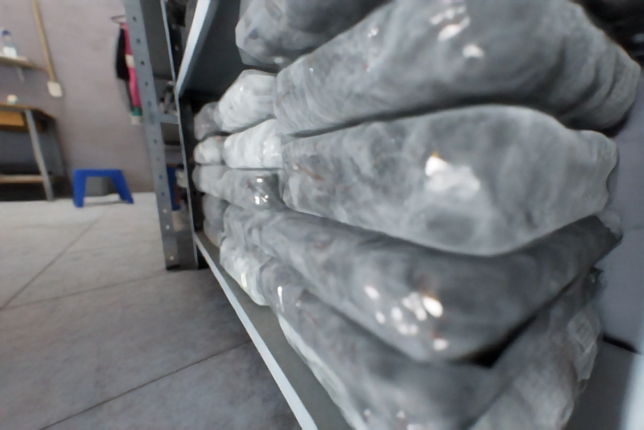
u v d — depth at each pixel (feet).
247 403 1.123
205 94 2.467
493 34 0.313
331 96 0.524
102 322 1.731
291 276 0.735
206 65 1.817
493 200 0.358
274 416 1.064
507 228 0.354
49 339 1.584
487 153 0.332
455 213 0.371
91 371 1.328
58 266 2.722
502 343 0.333
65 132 9.046
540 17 0.325
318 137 0.641
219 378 1.256
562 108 0.517
